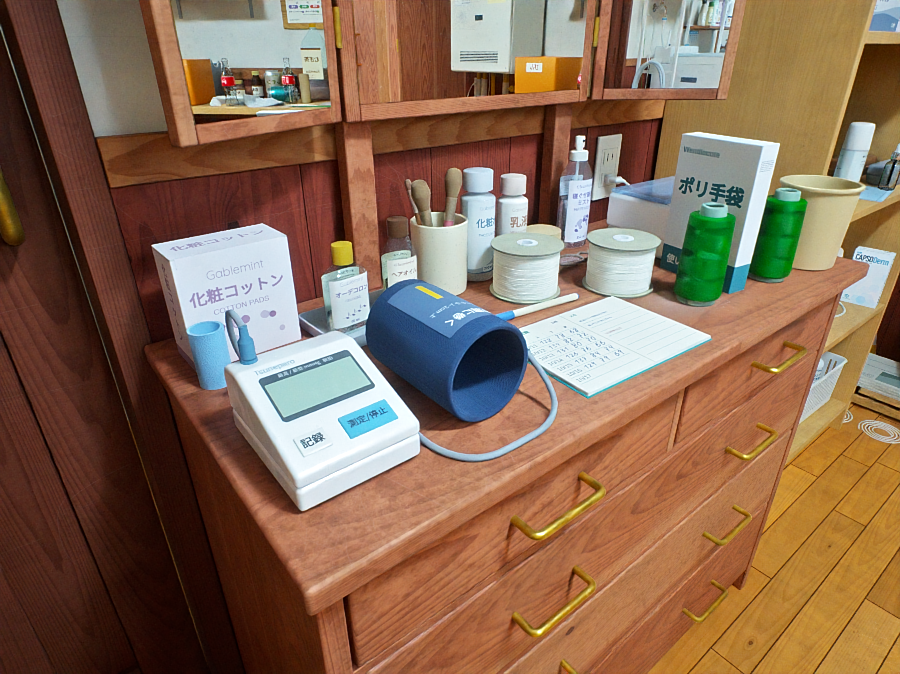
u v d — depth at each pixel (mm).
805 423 1618
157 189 624
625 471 643
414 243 760
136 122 596
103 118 577
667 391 586
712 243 705
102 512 820
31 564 792
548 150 945
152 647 957
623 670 907
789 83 948
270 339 645
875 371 1879
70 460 766
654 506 738
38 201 645
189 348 592
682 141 795
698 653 1111
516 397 558
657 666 1088
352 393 465
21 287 663
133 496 841
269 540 400
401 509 423
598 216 1142
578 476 576
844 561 1307
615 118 1052
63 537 807
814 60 911
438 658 529
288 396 449
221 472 475
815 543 1355
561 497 569
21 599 801
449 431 509
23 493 753
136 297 646
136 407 690
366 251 777
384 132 763
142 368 678
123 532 851
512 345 534
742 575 1221
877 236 1526
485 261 820
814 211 828
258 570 544
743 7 850
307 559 382
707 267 718
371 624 446
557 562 616
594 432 519
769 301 765
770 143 710
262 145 668
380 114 693
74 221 584
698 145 774
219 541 719
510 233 808
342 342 506
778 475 1091
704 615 988
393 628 467
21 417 720
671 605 947
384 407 459
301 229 748
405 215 844
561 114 919
